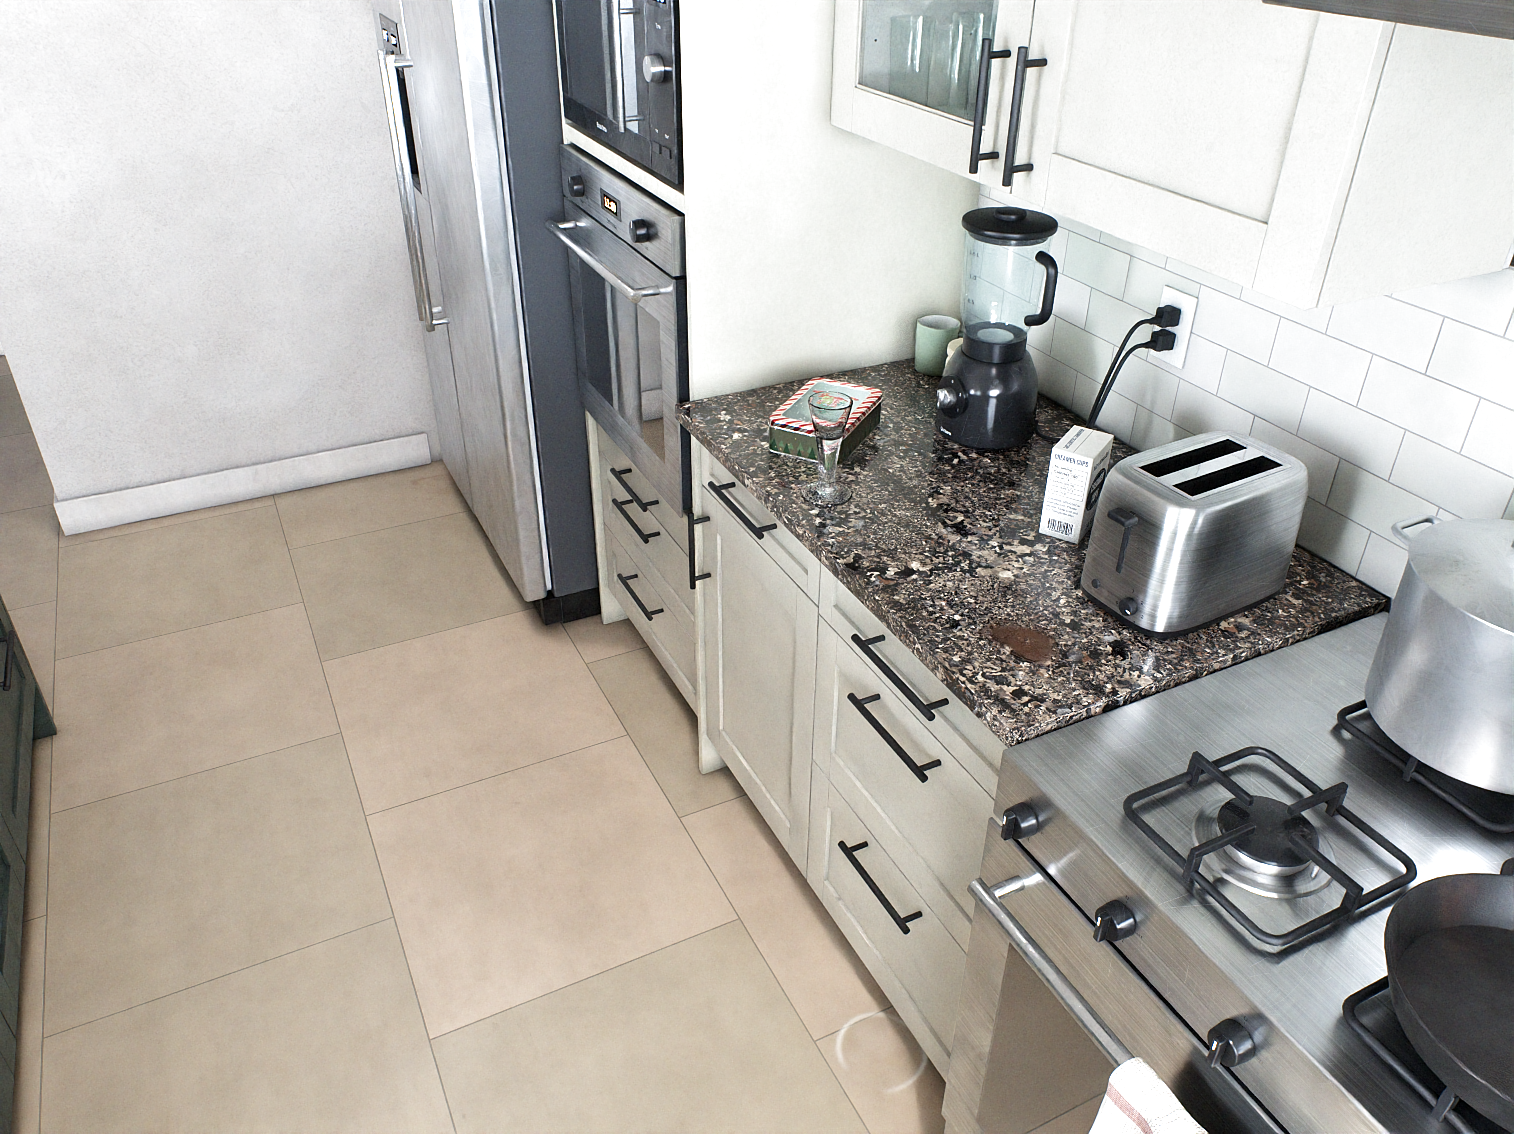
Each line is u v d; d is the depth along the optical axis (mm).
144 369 3283
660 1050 1976
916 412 2035
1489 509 1395
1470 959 1004
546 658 2915
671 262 1959
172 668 2863
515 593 3164
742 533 2040
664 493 2279
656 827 2422
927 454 1897
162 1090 1903
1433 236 1216
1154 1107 1075
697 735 2671
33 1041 1978
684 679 2586
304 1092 1903
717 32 1769
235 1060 1951
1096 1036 1144
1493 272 1324
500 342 2566
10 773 2205
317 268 3364
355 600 3126
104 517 3418
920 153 1716
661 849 2369
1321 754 1299
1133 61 1316
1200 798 1236
